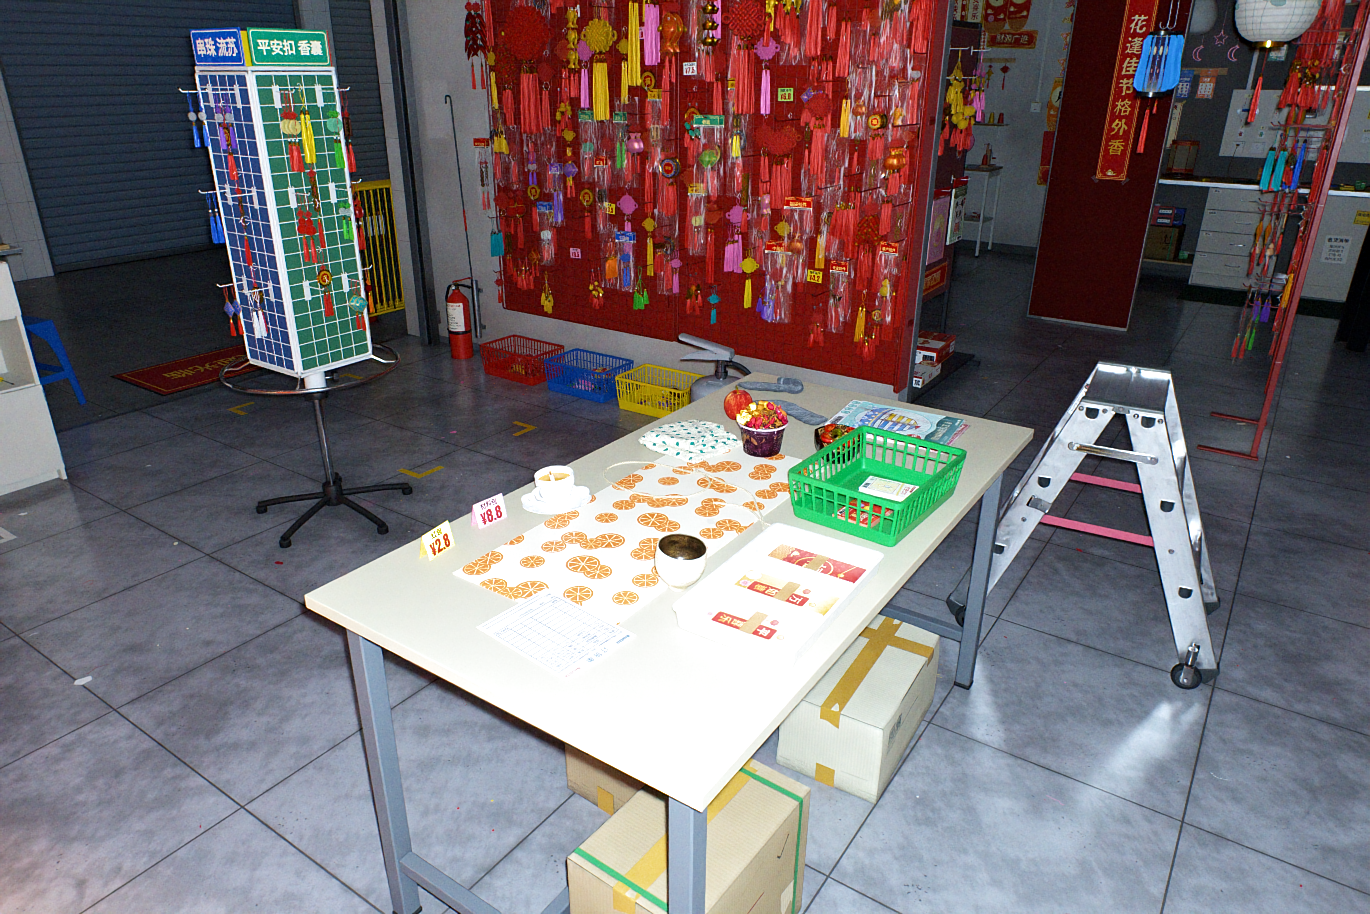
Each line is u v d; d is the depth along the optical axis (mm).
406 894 1778
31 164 7185
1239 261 7078
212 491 3638
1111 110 5600
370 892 1868
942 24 3362
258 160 2786
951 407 4592
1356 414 4529
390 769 1662
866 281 3867
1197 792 2138
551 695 1273
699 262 4268
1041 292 6188
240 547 3214
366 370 5110
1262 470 3882
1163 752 2265
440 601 1496
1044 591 2968
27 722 2346
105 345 5550
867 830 2029
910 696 2174
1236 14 3016
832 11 3616
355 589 1529
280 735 2308
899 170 3668
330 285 3063
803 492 1741
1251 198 6901
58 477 3755
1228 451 4045
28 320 4390
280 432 4233
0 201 6998
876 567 1560
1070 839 2006
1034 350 5543
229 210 2966
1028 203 8305
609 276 4515
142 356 5341
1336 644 2696
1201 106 7314
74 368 5122
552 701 1261
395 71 4989
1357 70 3368
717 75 3993
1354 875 1916
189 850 1965
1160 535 2427
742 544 1682
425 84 5026
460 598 1505
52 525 3360
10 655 2614
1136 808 2091
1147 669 2581
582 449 4060
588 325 4873
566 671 1322
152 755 2237
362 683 1578
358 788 2139
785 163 3899
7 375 3665
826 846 1986
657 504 1828
